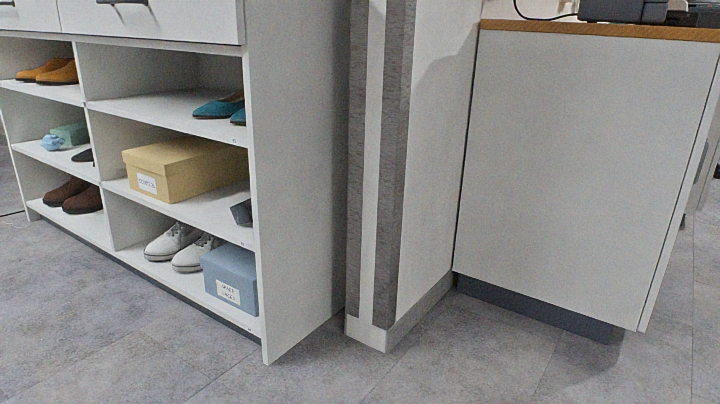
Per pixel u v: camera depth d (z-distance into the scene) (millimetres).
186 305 1290
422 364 1098
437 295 1329
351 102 958
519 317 1283
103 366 1054
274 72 872
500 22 1083
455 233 1348
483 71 1145
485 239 1283
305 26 911
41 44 1649
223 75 1416
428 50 942
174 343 1139
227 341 1154
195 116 1031
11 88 1489
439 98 1040
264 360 1079
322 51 972
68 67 1504
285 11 858
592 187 1079
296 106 946
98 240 1456
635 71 959
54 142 1551
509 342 1181
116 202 1356
